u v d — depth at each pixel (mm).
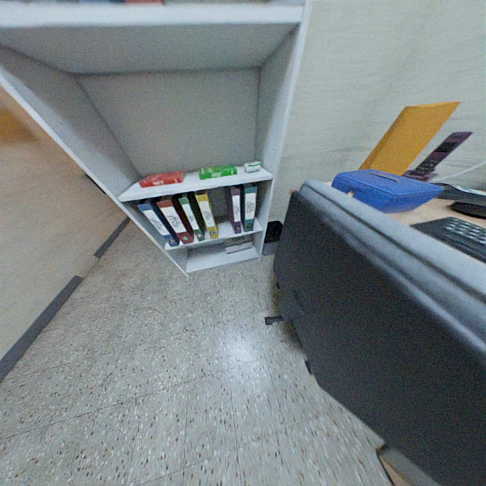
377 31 481
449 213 361
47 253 958
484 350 71
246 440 498
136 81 433
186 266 1064
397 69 575
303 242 244
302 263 264
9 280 772
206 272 1103
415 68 537
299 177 898
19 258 825
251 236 1088
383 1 435
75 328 848
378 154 459
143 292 1007
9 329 738
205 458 477
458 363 80
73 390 635
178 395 597
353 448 470
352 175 432
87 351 750
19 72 273
